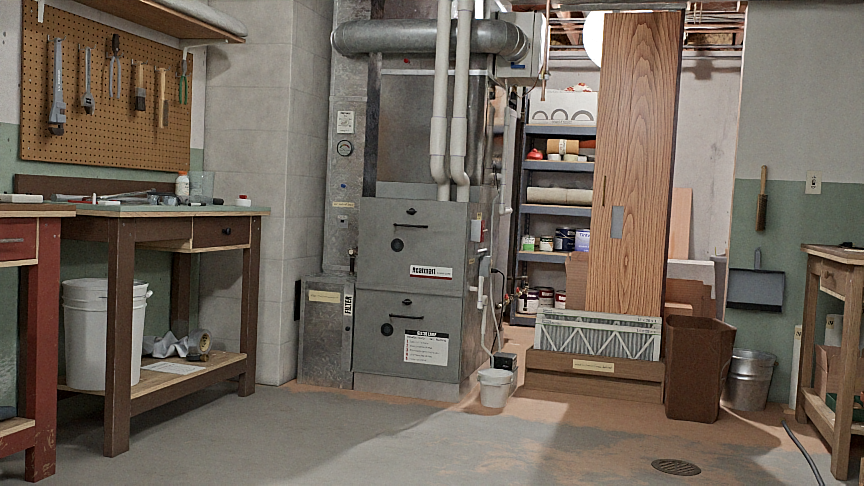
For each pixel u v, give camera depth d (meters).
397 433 3.089
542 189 5.852
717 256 4.428
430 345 3.589
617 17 4.008
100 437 2.855
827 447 3.202
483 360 4.068
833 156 3.806
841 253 2.826
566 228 6.023
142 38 3.249
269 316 3.718
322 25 3.932
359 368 3.690
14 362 2.733
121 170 3.210
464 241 3.524
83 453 2.679
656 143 3.986
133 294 2.787
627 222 4.043
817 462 2.998
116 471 2.528
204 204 3.118
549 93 5.804
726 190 5.939
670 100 3.958
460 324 3.547
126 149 3.198
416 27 3.588
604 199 4.069
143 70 3.269
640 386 3.786
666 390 3.621
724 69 5.902
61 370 2.956
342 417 3.271
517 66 3.778
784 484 2.733
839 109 3.789
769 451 3.107
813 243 3.848
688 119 5.989
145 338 3.286
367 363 3.678
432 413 3.403
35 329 2.367
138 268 3.359
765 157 3.889
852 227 3.798
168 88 3.442
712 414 3.455
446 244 3.547
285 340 3.767
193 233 3.025
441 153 3.495
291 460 2.716
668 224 3.917
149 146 3.341
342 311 3.728
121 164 3.175
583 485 2.621
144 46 3.265
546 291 6.095
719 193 5.953
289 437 2.969
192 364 3.227
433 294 3.565
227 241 3.271
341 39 3.717
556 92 5.789
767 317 3.922
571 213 5.780
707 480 2.733
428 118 3.772
